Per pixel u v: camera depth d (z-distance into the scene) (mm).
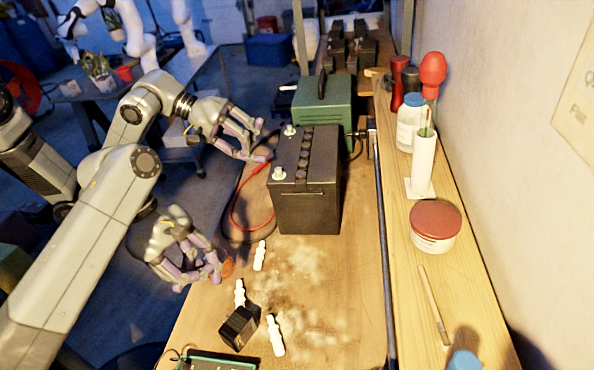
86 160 509
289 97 2884
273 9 5120
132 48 2103
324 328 706
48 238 2148
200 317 759
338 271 813
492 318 505
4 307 363
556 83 405
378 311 721
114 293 1891
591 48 340
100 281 1970
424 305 533
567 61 384
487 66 618
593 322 354
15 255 1731
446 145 927
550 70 417
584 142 351
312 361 656
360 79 1519
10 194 2811
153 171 486
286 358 666
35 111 3939
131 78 2565
